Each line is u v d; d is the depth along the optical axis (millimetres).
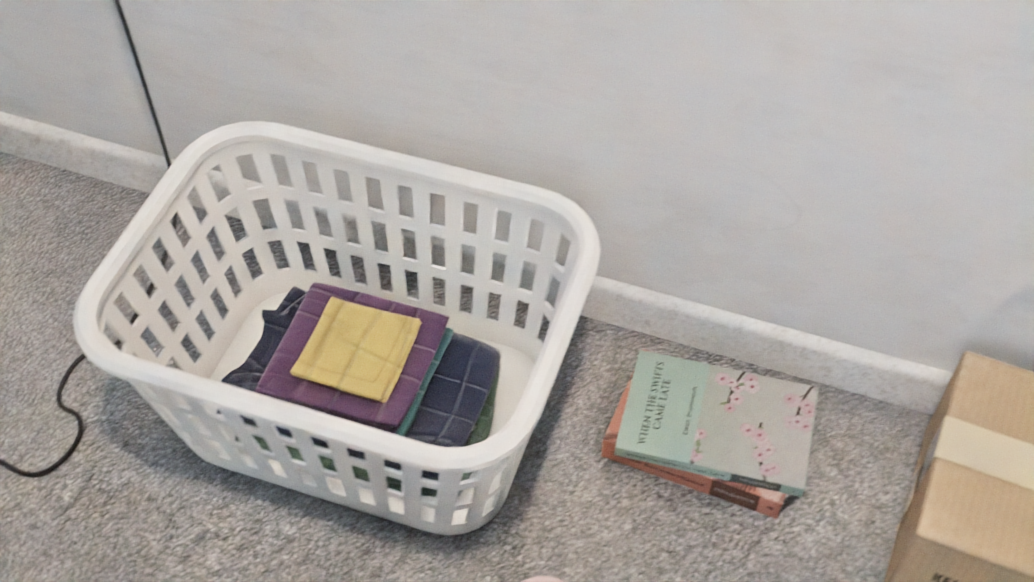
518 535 1242
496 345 1382
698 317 1342
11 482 1285
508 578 1212
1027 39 952
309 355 1248
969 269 1163
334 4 1190
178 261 1265
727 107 1114
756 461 1235
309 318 1288
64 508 1265
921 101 1033
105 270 1155
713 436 1253
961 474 1113
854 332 1292
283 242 1383
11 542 1242
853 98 1055
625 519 1252
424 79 1227
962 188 1089
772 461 1235
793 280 1263
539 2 1097
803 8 1003
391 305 1300
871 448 1301
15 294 1442
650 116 1156
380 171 1264
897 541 1200
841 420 1324
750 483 1233
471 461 1026
